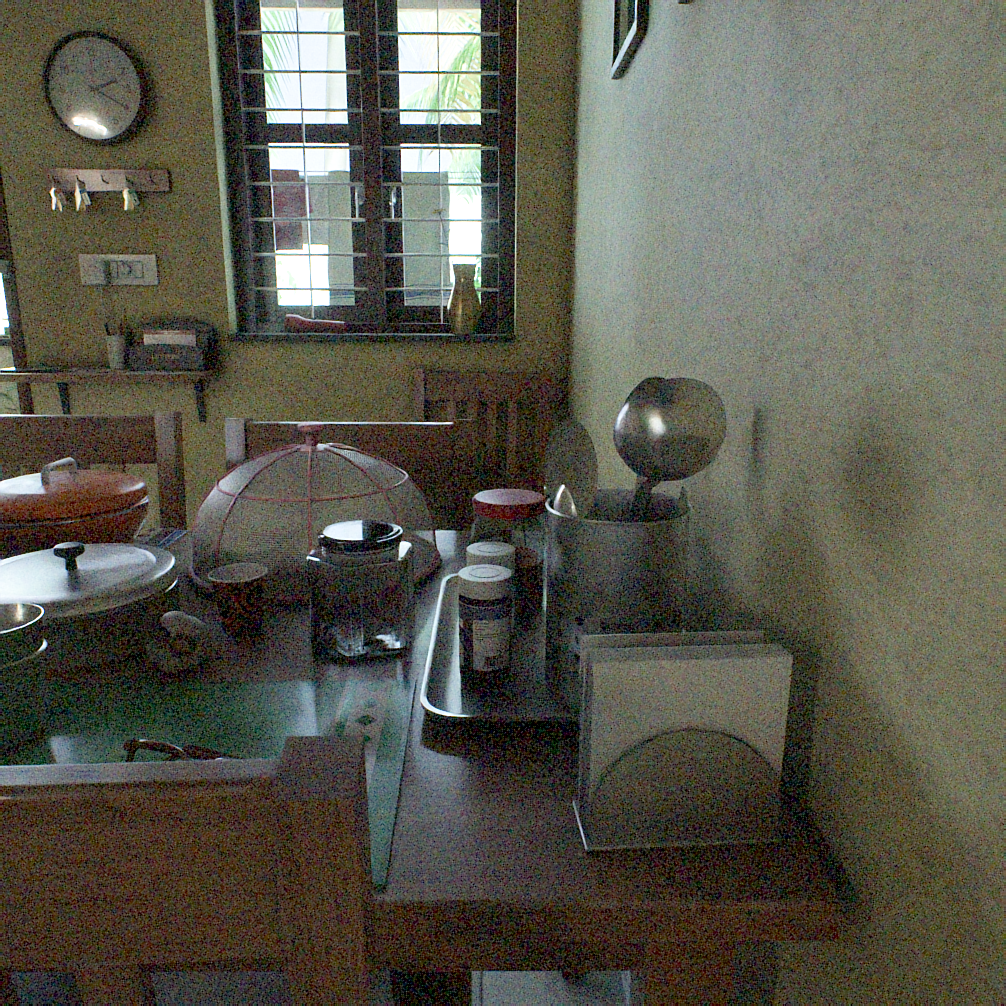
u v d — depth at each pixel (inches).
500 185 91.71
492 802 21.91
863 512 18.75
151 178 85.99
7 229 88.89
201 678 29.14
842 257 19.91
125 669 29.83
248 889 12.71
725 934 18.41
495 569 28.60
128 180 86.32
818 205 21.39
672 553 25.34
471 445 50.36
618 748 19.58
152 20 84.03
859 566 18.94
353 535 30.69
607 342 60.99
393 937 18.37
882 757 17.80
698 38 34.01
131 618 30.54
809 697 21.92
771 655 19.41
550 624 27.13
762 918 18.31
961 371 14.83
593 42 70.05
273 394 93.63
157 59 84.94
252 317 95.11
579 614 25.76
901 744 16.98
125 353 89.55
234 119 89.84
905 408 16.85
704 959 20.71
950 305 15.20
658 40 42.30
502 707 26.87
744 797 19.96
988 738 14.00
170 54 84.83
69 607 28.97
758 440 26.19
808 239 22.06
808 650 21.99
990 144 13.98
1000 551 13.68
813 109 21.74
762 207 25.85
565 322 91.84
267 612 35.45
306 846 12.04
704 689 19.36
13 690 23.77
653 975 20.82
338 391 93.59
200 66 85.13
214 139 86.90
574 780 22.94
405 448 50.68
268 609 35.80
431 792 22.35
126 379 83.76
